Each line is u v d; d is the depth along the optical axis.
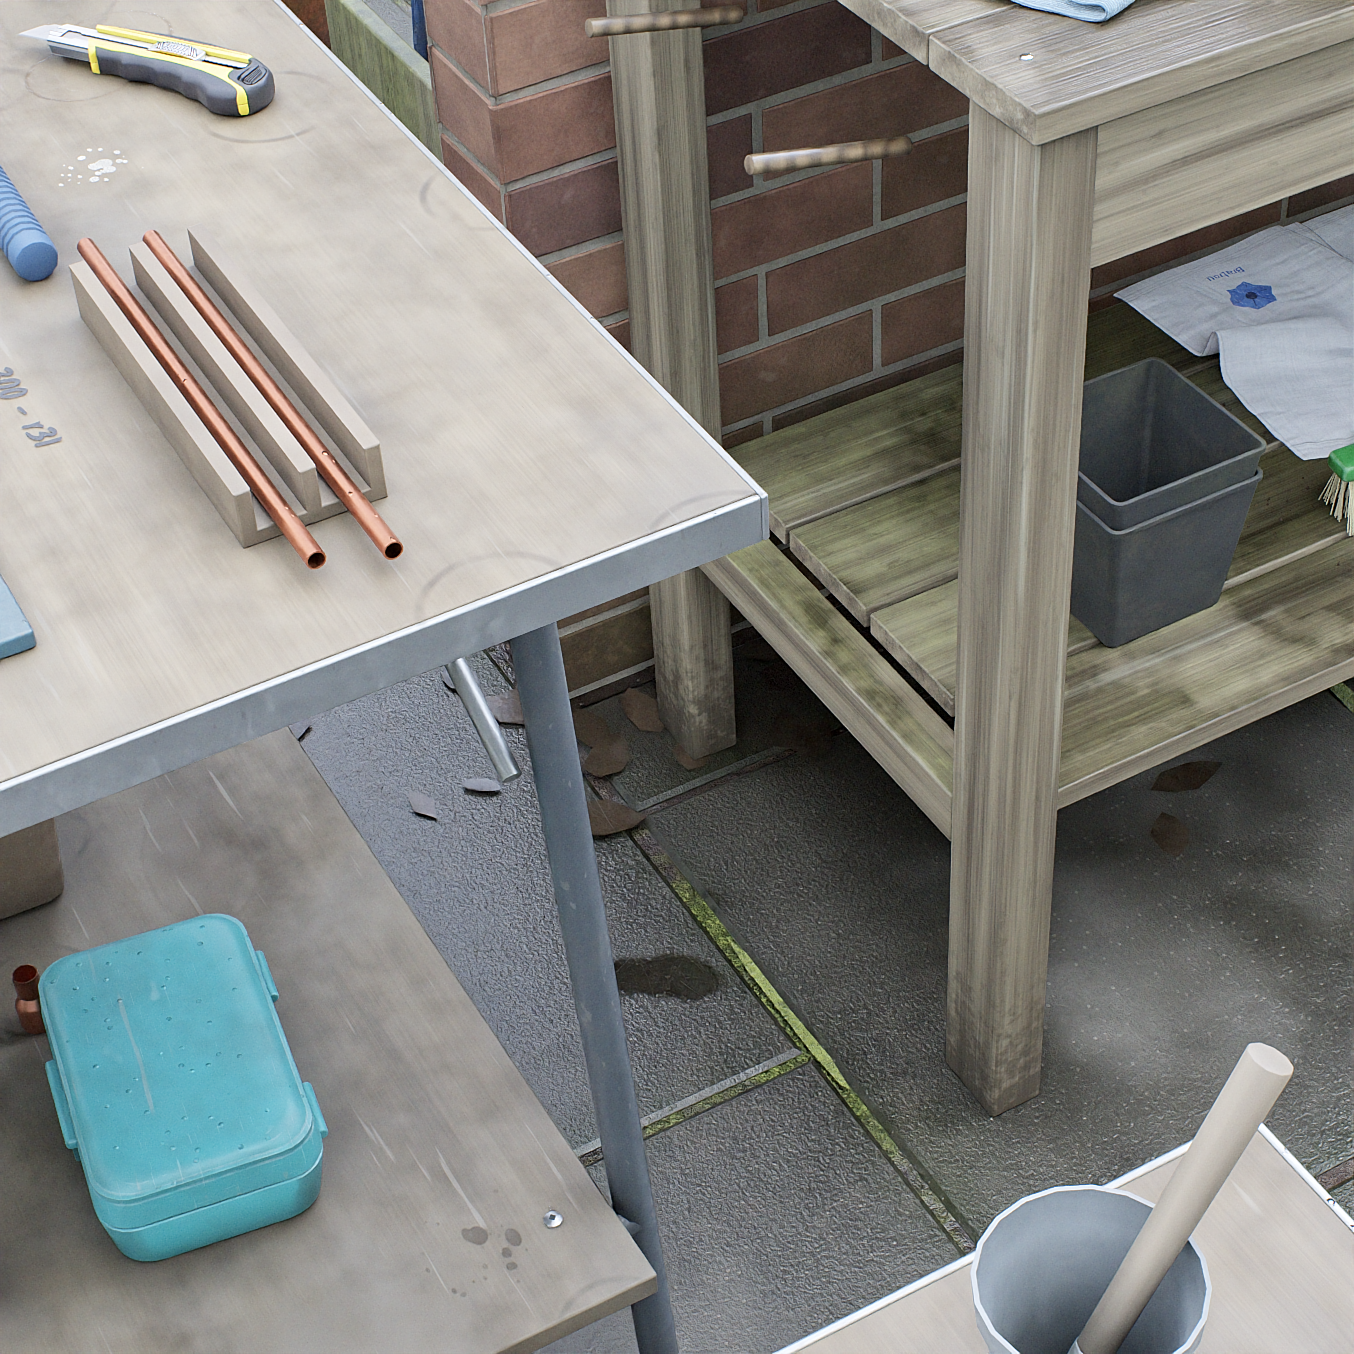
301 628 1.125
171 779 1.882
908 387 2.194
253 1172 1.539
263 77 1.455
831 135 2.149
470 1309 1.531
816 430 2.156
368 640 1.118
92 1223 1.590
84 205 1.396
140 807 1.861
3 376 1.279
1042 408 1.571
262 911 1.779
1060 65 1.456
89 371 1.279
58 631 1.132
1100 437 1.961
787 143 2.131
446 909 2.189
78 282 1.289
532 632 1.319
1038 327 1.530
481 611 1.134
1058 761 1.778
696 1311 1.879
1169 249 2.423
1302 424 2.124
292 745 1.902
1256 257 2.308
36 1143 1.639
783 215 2.171
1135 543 1.856
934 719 1.918
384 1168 1.611
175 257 1.321
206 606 1.139
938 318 2.327
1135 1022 2.059
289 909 1.780
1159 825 2.215
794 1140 1.989
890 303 2.290
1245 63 1.475
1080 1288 0.878
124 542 1.176
